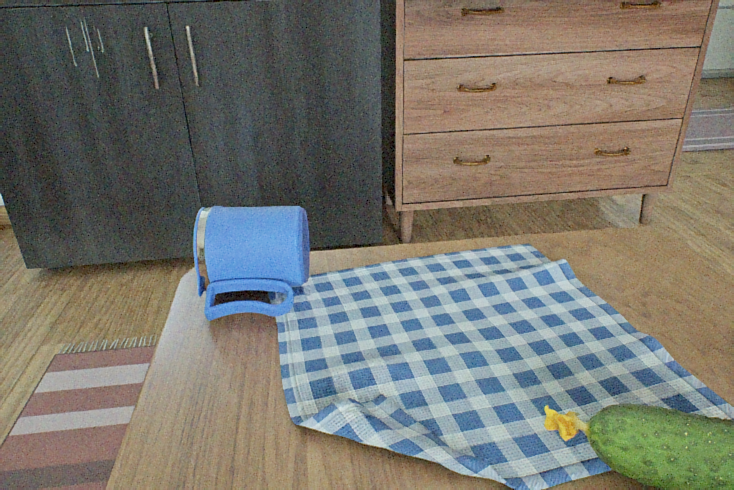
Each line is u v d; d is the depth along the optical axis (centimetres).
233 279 52.0
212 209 53.3
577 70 146.6
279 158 145.4
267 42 132.0
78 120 134.9
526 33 140.5
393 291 55.3
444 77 143.1
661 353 45.2
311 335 49.1
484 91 141.7
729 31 355.8
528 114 150.5
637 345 46.1
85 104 133.4
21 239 146.9
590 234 65.8
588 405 40.7
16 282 151.5
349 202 153.7
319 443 38.2
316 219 154.8
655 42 145.7
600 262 59.7
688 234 167.5
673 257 60.3
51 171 139.7
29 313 137.6
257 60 133.6
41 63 128.1
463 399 41.5
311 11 130.1
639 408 33.8
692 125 271.5
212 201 148.6
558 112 151.3
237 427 39.7
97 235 149.0
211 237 51.2
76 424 102.8
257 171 146.3
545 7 138.2
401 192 156.3
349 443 38.1
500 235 170.0
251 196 149.3
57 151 137.6
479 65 142.8
